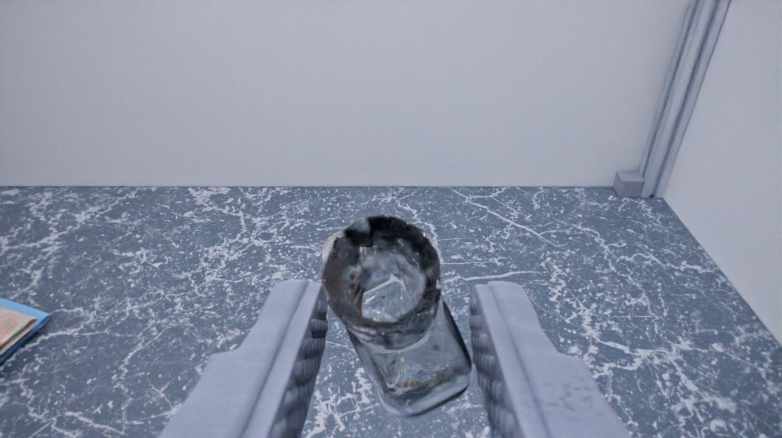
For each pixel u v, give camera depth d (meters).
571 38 0.660
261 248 0.648
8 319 0.520
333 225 0.688
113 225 0.679
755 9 0.573
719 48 0.633
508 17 0.643
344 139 0.724
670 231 0.693
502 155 0.745
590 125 0.724
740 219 0.597
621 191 0.750
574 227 0.696
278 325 0.103
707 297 0.594
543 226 0.696
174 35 0.642
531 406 0.080
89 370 0.497
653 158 0.722
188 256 0.633
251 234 0.669
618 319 0.564
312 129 0.714
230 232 0.672
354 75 0.676
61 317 0.550
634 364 0.516
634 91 0.700
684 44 0.657
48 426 0.450
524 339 0.098
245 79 0.674
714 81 0.642
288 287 0.120
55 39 0.640
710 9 0.617
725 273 0.623
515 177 0.765
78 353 0.513
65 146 0.716
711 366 0.516
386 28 0.646
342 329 0.545
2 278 0.595
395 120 0.711
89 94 0.678
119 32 0.638
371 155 0.738
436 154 0.741
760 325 0.561
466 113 0.709
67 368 0.499
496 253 0.649
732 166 0.610
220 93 0.683
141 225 0.680
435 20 0.643
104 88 0.675
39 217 0.689
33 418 0.456
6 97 0.677
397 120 0.711
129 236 0.661
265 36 0.646
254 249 0.646
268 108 0.696
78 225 0.677
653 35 0.661
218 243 0.654
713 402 0.483
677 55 0.665
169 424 0.076
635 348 0.533
